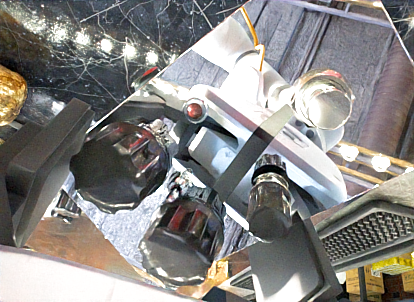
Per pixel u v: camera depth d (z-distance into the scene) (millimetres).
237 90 89
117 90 203
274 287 104
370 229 350
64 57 185
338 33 79
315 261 95
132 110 97
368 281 3419
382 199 304
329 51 80
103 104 219
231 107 91
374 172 90
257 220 79
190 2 142
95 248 651
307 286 91
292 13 79
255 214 79
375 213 322
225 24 83
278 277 105
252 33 82
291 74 84
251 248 128
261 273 114
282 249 110
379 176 90
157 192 107
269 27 81
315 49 81
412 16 132
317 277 90
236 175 99
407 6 129
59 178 86
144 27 158
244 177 98
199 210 102
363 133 86
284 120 89
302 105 81
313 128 88
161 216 105
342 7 76
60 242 654
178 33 158
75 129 82
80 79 200
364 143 87
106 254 689
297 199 98
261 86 87
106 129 98
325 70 82
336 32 79
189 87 91
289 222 78
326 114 70
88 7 153
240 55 85
